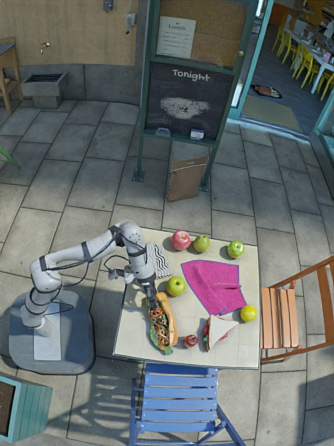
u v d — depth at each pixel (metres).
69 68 2.758
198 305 1.121
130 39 2.439
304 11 6.492
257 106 3.424
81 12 2.167
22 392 0.964
